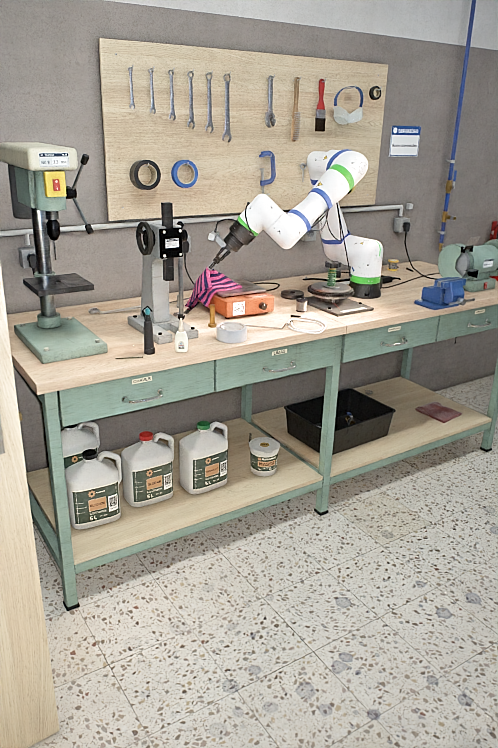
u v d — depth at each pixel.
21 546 1.527
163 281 2.283
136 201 2.583
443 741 1.808
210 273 2.575
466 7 3.230
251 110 2.727
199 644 2.122
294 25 2.742
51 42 2.249
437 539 2.693
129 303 2.671
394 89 3.155
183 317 2.326
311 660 2.072
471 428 3.275
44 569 2.447
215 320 2.483
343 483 3.089
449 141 3.482
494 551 2.627
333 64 2.872
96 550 2.252
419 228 3.581
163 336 2.202
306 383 3.505
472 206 3.764
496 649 2.134
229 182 2.786
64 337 2.143
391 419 3.092
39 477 2.689
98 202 2.537
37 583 1.590
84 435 2.572
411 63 3.158
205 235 2.852
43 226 2.108
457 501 2.968
